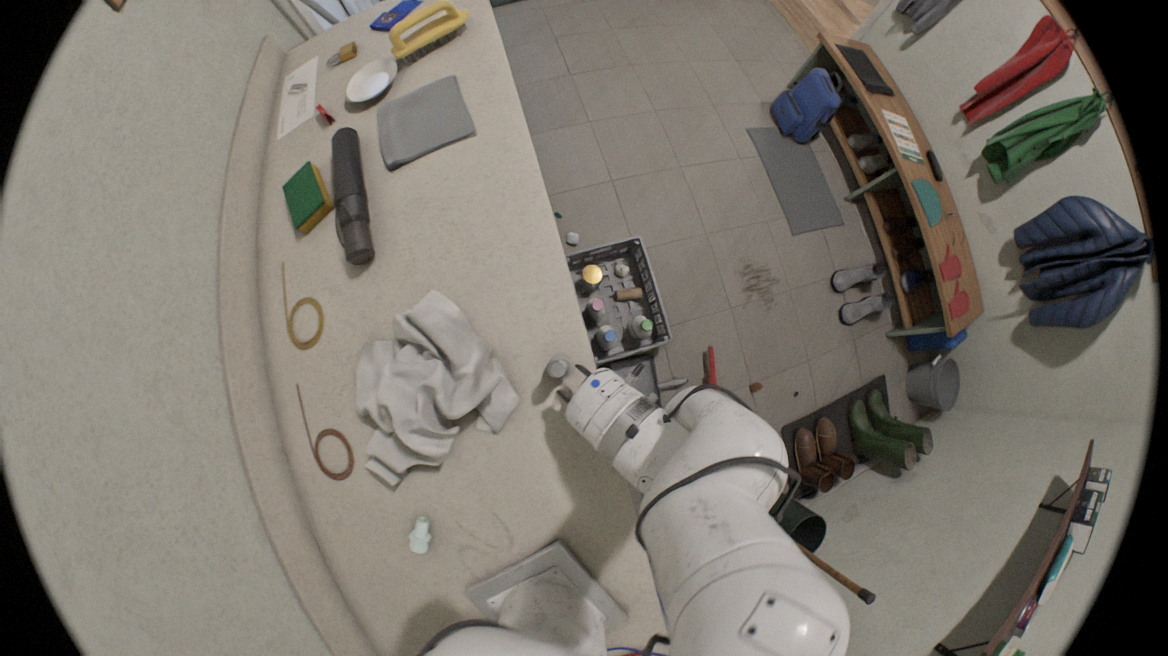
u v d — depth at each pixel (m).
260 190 0.462
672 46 1.462
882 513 0.878
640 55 1.454
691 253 1.367
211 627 0.150
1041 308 0.488
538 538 0.419
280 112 0.476
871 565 0.682
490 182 0.457
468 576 0.414
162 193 0.235
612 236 1.372
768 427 0.204
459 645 0.104
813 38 1.501
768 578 0.100
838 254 1.372
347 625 0.373
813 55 1.140
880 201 1.272
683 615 0.112
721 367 1.332
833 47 0.985
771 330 1.343
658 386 1.275
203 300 0.328
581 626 0.326
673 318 1.347
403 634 0.401
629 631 0.405
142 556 0.109
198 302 0.317
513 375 0.437
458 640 0.108
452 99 0.464
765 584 0.098
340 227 0.453
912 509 0.783
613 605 0.396
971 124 0.629
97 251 0.125
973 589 0.301
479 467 0.427
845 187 1.401
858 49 0.989
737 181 1.395
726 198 1.388
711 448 0.201
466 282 0.446
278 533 0.341
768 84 1.449
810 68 1.249
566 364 0.410
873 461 1.226
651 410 0.321
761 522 0.143
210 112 0.310
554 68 1.444
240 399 0.360
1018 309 0.668
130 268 0.186
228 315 0.366
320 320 0.439
